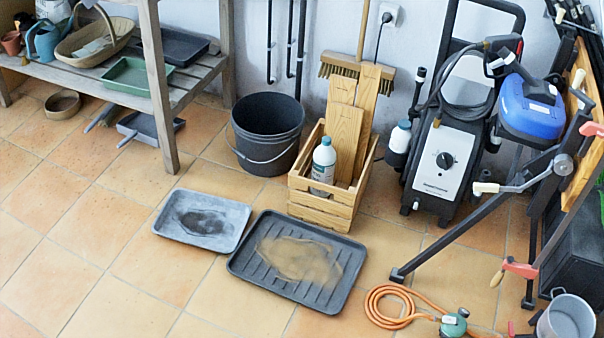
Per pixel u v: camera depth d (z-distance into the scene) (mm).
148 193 1767
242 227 1634
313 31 1835
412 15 1625
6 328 1270
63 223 1622
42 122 2046
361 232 1692
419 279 1552
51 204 1684
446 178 1543
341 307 1428
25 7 2119
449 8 1376
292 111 1912
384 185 1873
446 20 1406
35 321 1310
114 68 1786
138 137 1973
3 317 1297
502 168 1890
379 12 1620
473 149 1490
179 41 2018
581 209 1466
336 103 1628
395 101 1899
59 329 1305
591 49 1407
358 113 1611
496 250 1653
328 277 1534
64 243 1556
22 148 1908
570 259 1336
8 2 1991
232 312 1425
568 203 1085
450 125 1534
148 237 1614
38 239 1554
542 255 1249
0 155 1862
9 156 1861
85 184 1776
